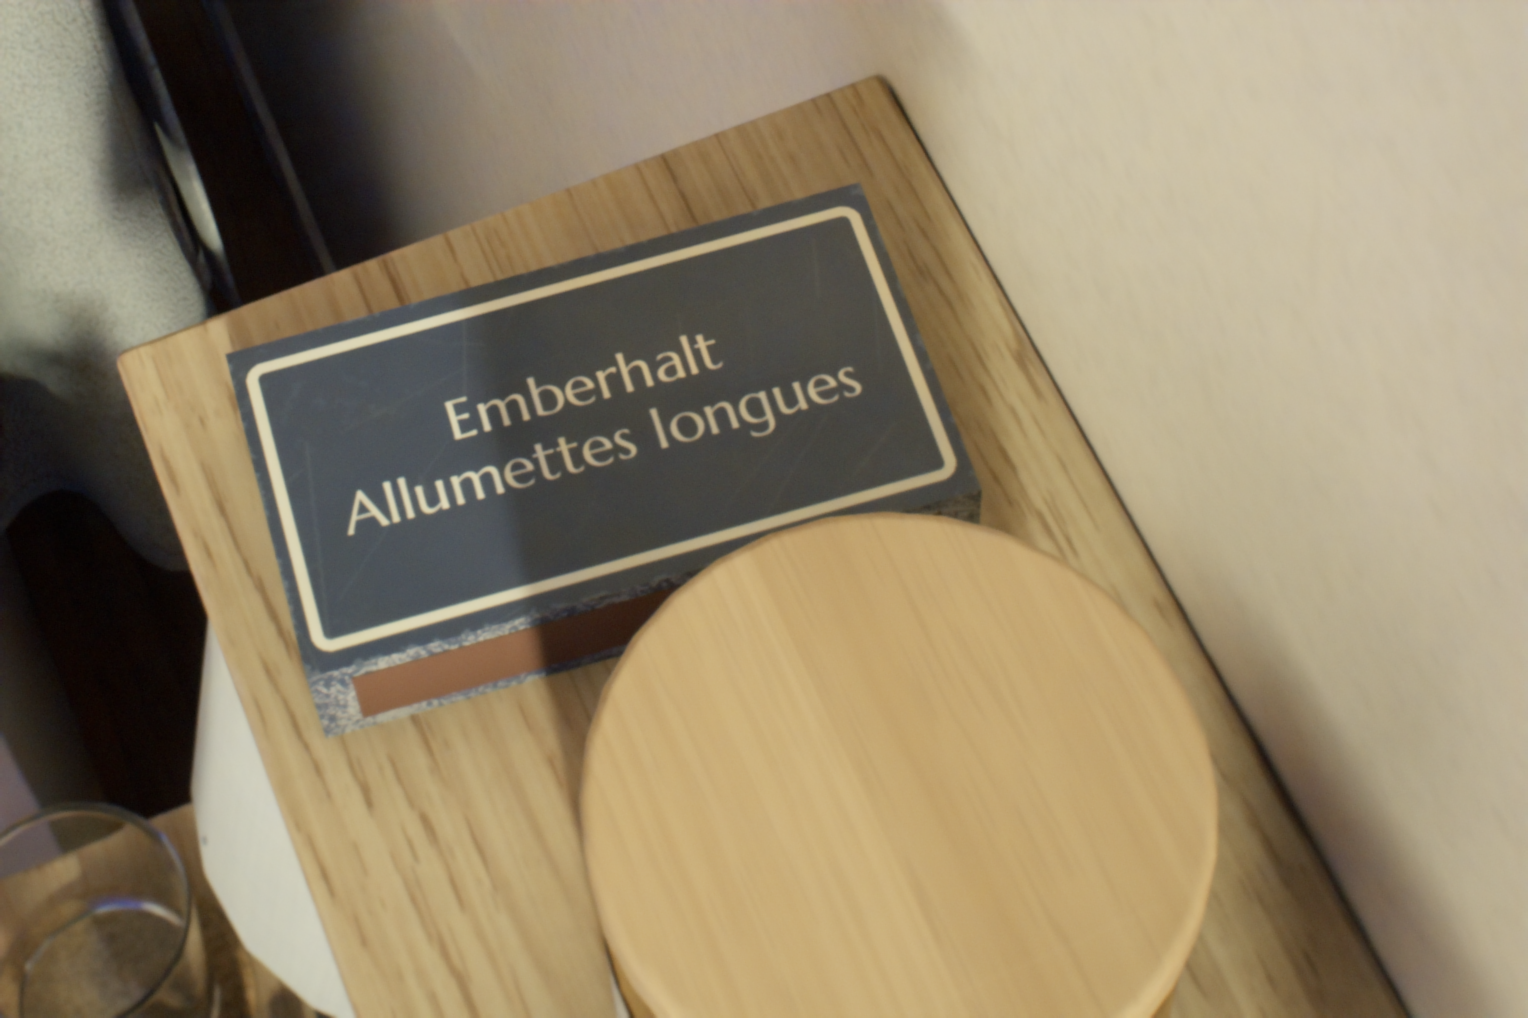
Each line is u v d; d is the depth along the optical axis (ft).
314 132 6.436
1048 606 1.442
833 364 1.796
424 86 4.371
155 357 1.922
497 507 1.762
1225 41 1.425
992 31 1.757
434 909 1.718
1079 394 1.843
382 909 1.720
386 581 1.742
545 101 3.383
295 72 6.366
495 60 3.631
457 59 3.943
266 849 3.132
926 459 1.758
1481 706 1.410
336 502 1.771
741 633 1.445
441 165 4.507
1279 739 1.709
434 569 1.743
